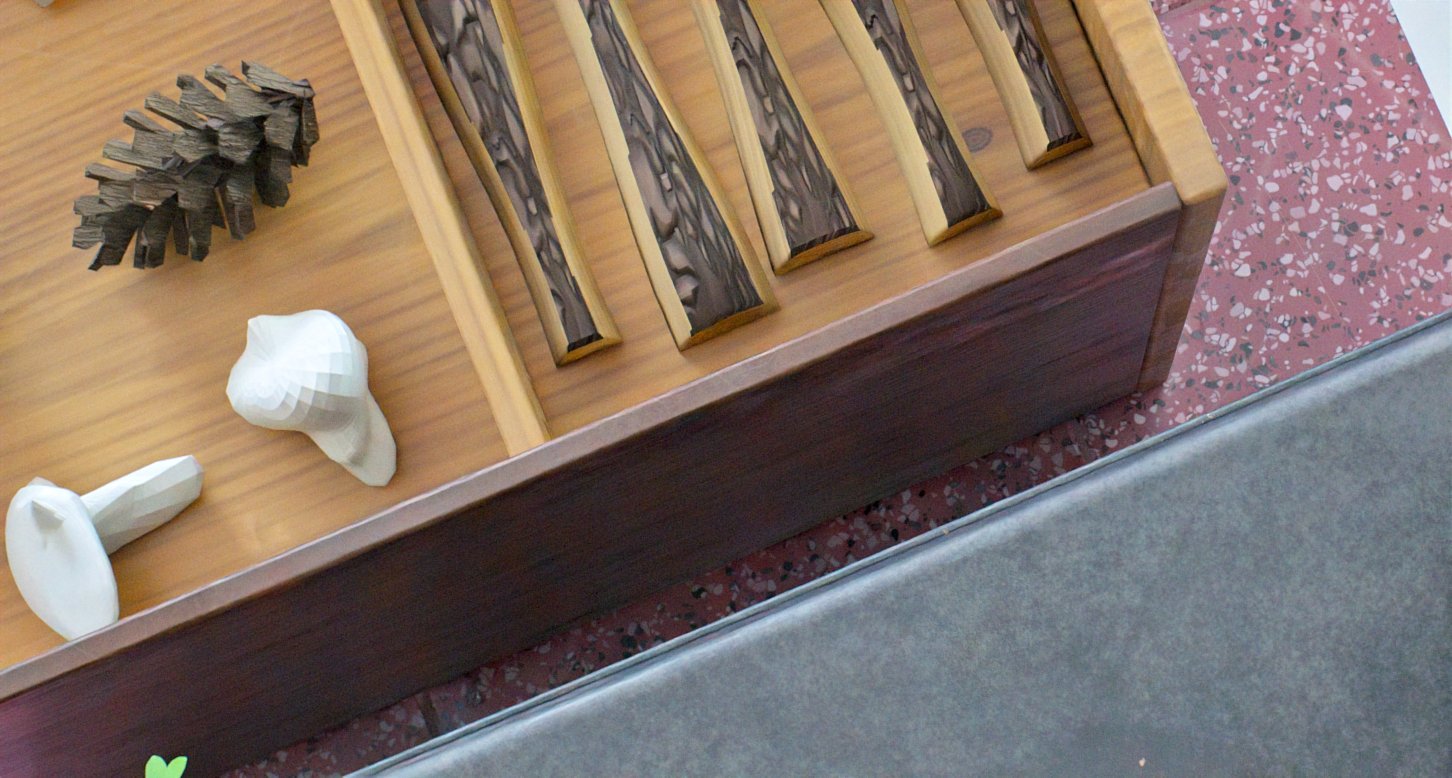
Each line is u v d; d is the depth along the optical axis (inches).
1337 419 31.31
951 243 46.73
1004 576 31.03
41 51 47.11
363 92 47.04
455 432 46.22
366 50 45.34
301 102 45.34
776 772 30.70
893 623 30.95
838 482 56.49
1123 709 30.83
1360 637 30.96
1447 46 23.65
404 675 57.30
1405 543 31.11
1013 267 44.29
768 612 31.09
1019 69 46.19
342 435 45.22
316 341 44.52
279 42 47.16
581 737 30.74
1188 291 52.08
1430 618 30.99
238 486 46.06
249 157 45.34
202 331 46.43
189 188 44.85
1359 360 31.55
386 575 46.13
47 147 46.87
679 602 61.50
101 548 44.63
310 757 60.93
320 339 44.52
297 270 46.59
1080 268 45.64
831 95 47.08
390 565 45.45
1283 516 31.15
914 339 45.53
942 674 30.87
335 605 46.81
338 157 46.88
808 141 45.88
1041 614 30.97
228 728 54.58
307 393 44.15
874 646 30.91
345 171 46.84
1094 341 53.03
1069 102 46.55
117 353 46.37
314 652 50.32
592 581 55.62
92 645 43.31
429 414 46.26
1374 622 30.98
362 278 46.58
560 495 45.73
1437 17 23.58
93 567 44.56
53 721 46.38
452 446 46.18
